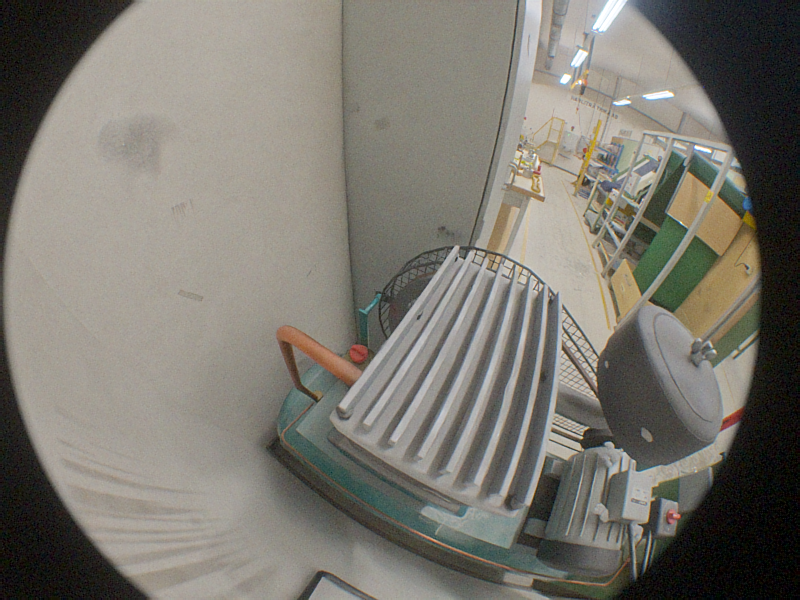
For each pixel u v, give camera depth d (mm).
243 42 238
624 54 2075
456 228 600
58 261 139
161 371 382
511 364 154
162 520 105
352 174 672
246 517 249
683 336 76
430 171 539
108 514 54
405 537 709
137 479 122
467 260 231
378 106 488
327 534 407
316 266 777
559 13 1525
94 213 179
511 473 97
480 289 228
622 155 3192
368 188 675
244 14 196
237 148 370
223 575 97
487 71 315
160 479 159
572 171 6859
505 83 314
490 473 112
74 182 129
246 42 243
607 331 1530
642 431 68
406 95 437
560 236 2684
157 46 129
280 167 485
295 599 120
